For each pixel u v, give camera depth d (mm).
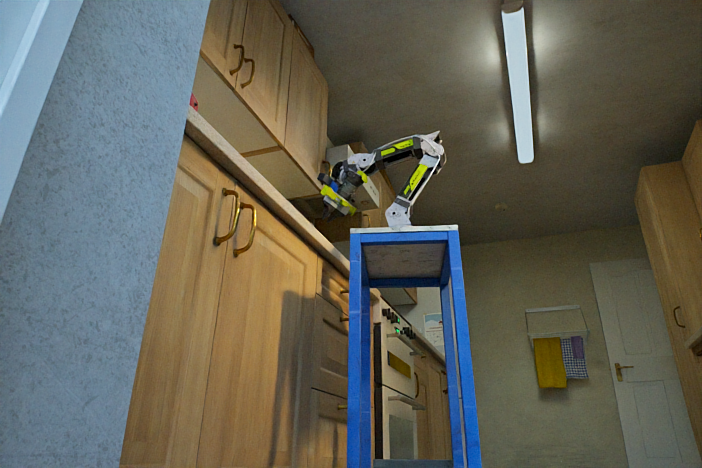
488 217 4776
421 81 3081
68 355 395
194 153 1070
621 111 3324
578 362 4454
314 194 2481
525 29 2708
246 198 1247
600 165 3930
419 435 2566
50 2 350
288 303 1384
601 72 2995
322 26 2703
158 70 554
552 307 4816
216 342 1048
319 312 1575
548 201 4475
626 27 2675
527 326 4634
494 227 4977
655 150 3729
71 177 423
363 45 2821
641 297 4474
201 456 952
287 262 1416
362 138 3621
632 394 4172
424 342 2863
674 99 3198
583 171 4013
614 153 3776
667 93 3148
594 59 2900
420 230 1355
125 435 788
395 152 1685
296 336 1407
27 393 357
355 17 2647
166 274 934
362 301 1674
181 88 589
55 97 418
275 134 2046
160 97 550
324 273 1682
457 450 1449
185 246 998
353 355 1222
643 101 3226
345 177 1744
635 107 3283
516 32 2622
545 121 3434
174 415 907
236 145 2104
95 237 438
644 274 4537
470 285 5196
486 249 5302
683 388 3258
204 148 1103
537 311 4847
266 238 1330
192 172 1055
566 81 3073
